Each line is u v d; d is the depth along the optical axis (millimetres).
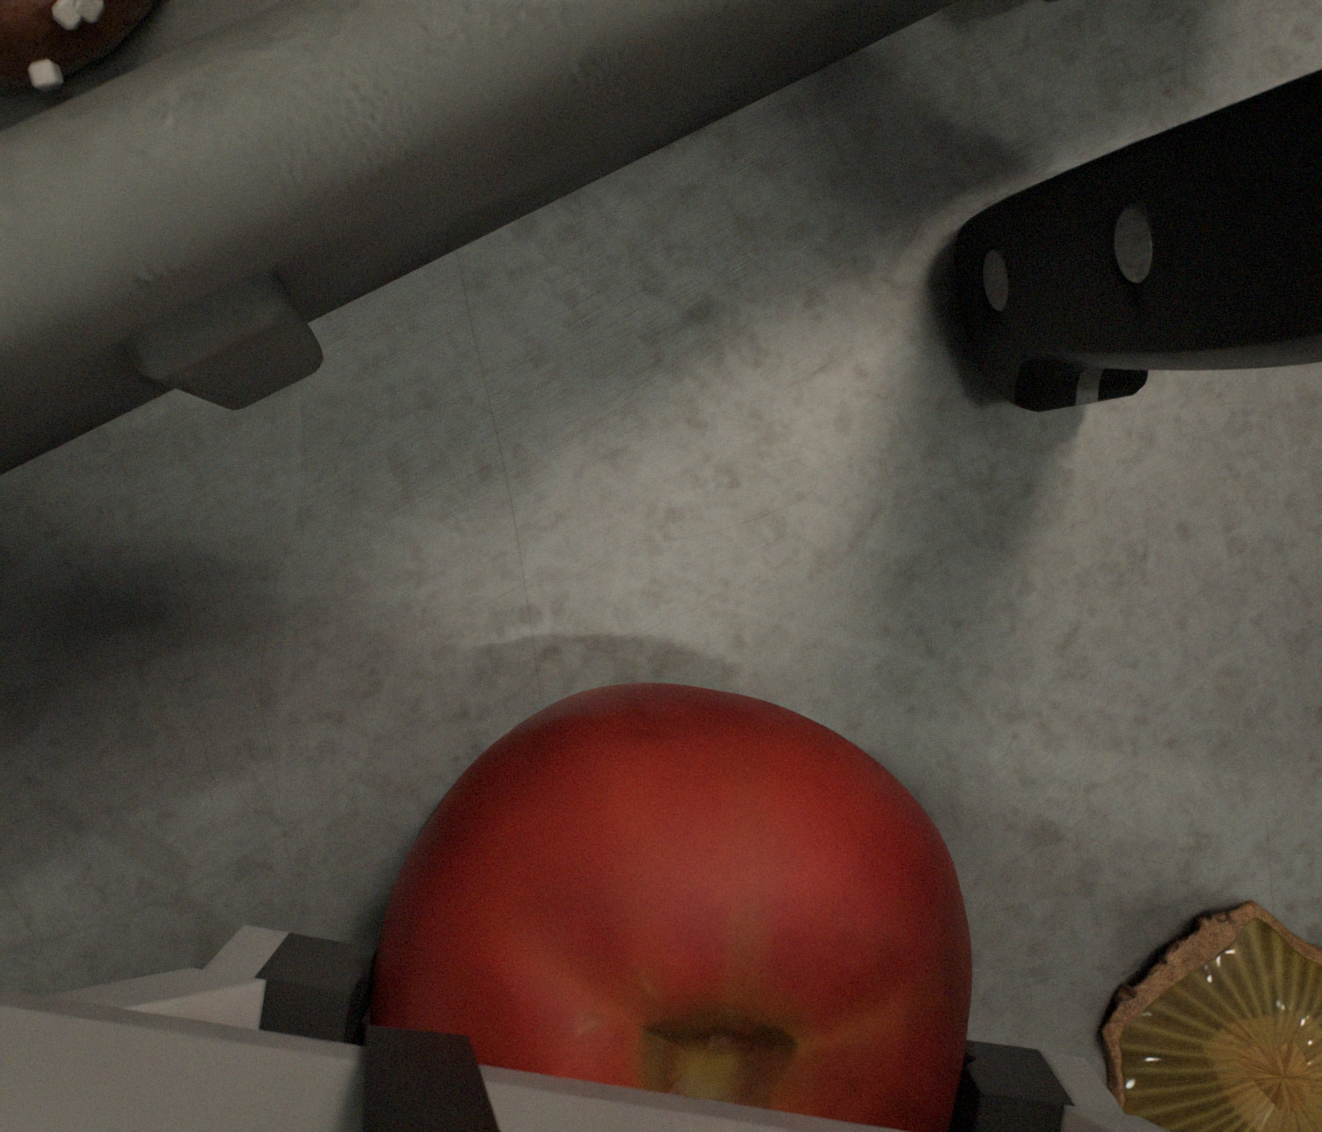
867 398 189
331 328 178
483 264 180
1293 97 117
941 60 188
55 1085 97
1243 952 197
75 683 175
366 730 181
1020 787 195
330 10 91
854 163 187
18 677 174
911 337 189
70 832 176
